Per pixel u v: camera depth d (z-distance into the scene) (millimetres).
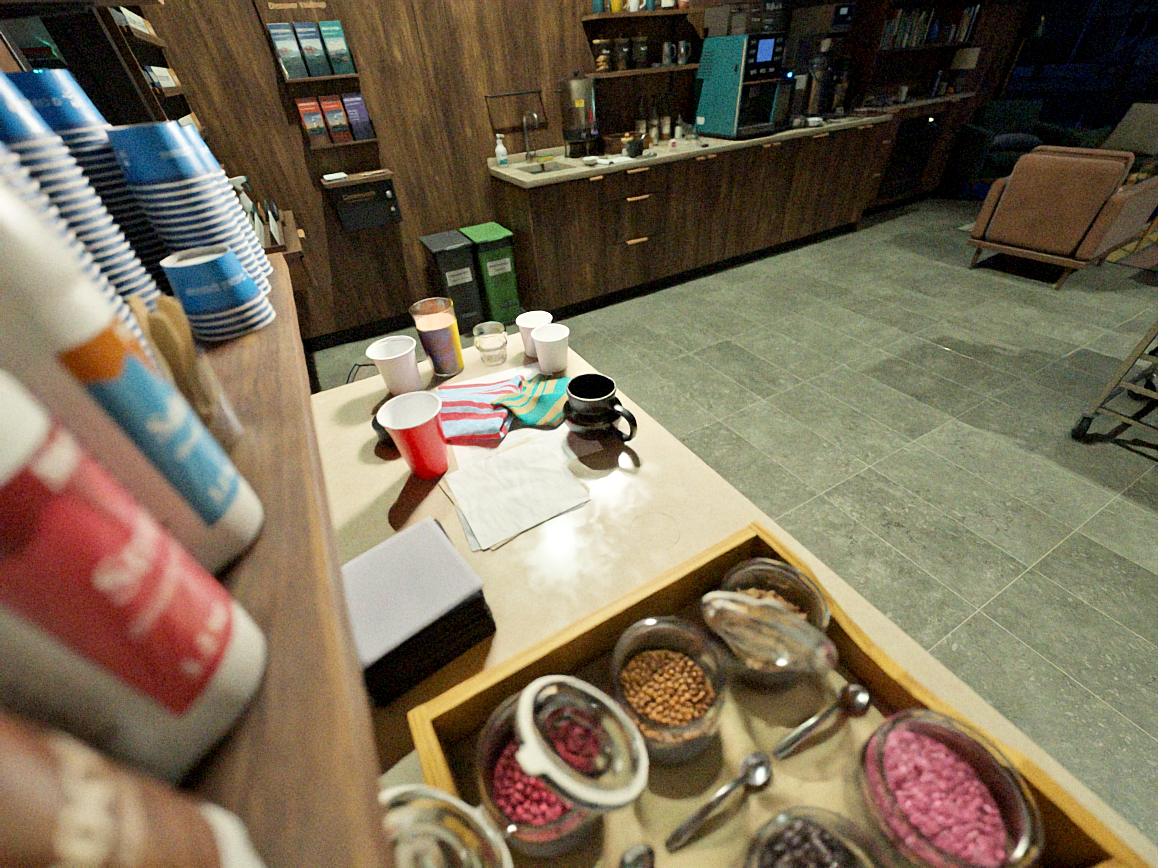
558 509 691
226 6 2174
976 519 1756
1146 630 1404
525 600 582
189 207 508
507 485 737
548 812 377
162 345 304
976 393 2348
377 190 2696
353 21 2405
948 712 389
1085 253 2938
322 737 195
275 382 424
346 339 3223
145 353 225
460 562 535
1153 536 1651
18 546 127
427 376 1017
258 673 211
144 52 1814
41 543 132
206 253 509
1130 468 1901
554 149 3203
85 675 145
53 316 181
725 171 3287
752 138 3285
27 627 131
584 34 2939
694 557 502
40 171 404
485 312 3390
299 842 168
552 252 2978
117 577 152
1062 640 1397
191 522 239
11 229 170
